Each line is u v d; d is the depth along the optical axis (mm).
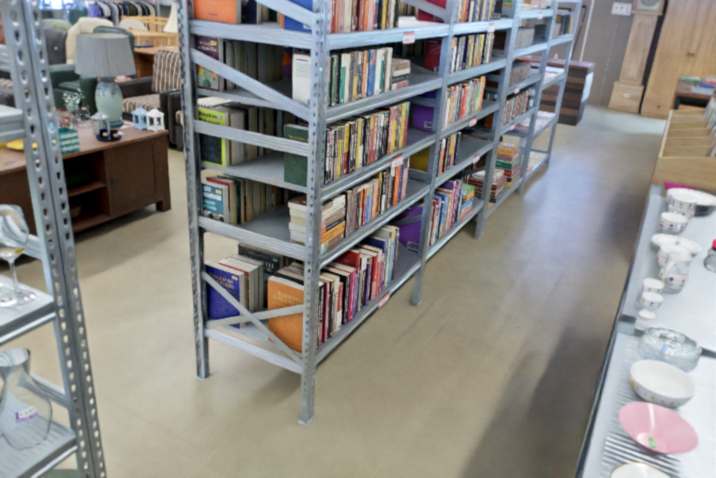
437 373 2911
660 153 4045
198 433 2426
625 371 1254
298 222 2268
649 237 1972
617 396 1176
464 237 4513
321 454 2366
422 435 2505
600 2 9897
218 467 2268
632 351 1331
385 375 2868
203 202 2441
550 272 4051
